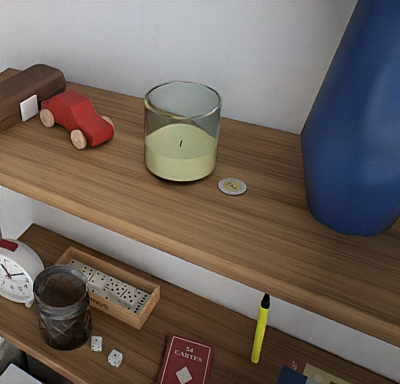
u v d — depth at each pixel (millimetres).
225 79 608
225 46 588
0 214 1075
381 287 403
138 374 722
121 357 733
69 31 717
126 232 508
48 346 776
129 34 659
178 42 622
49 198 558
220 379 701
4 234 1106
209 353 714
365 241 443
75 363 748
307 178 463
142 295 817
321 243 447
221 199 509
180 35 615
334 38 513
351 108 393
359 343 678
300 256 439
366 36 372
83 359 751
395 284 404
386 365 669
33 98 669
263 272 429
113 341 770
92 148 610
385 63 366
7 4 764
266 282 430
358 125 392
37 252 940
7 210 1050
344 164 408
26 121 680
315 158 428
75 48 726
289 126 588
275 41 550
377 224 435
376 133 386
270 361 714
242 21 561
